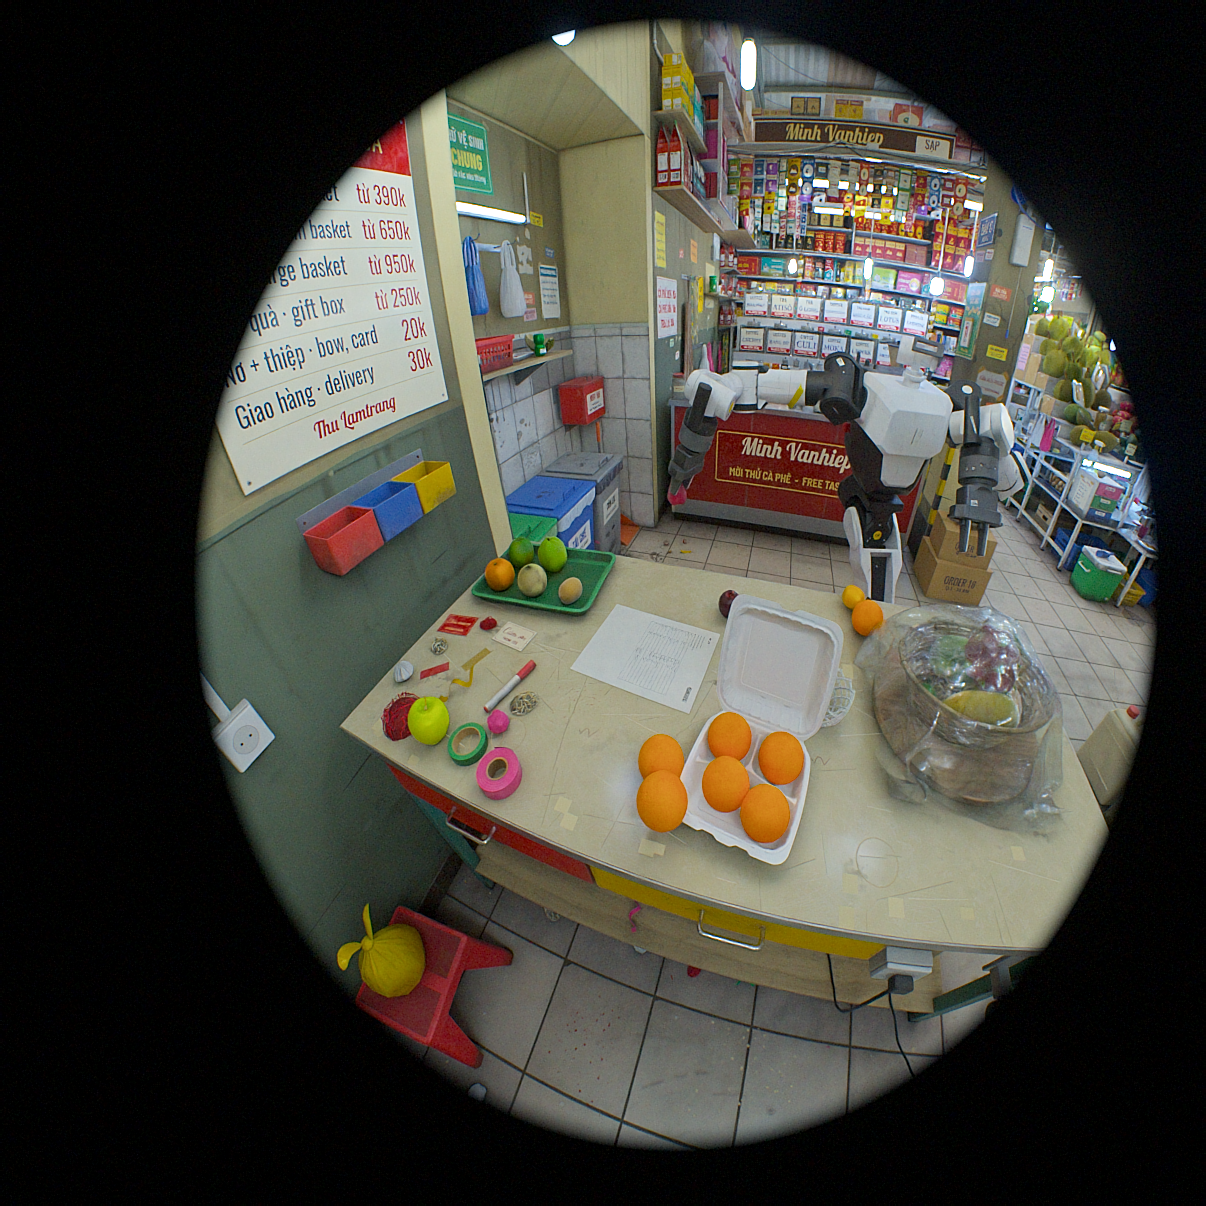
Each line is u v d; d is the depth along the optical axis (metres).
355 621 0.762
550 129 1.575
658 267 2.285
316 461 0.625
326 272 0.548
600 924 0.949
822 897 0.467
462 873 1.158
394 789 0.897
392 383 0.761
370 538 0.686
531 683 0.767
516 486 2.167
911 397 0.926
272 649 0.574
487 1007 0.865
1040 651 1.923
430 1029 0.636
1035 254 1.513
